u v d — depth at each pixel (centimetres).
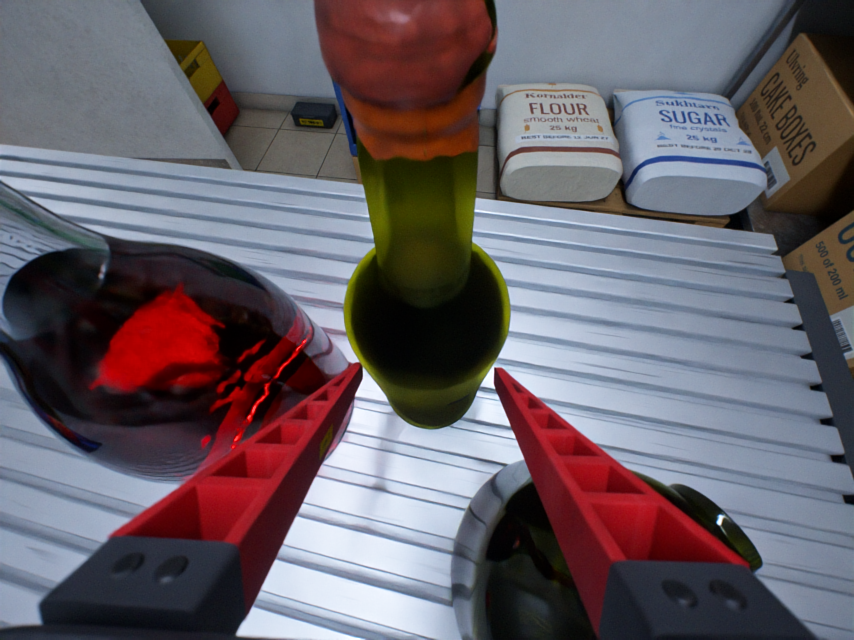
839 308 85.1
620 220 39.3
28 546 26.5
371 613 23.9
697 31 119.0
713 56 124.4
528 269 36.7
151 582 5.4
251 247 41.1
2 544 26.6
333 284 36.9
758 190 103.4
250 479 8.0
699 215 116.5
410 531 27.1
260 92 169.4
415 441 29.1
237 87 169.1
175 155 119.2
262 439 9.9
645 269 36.2
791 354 32.5
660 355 31.8
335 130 166.4
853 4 105.5
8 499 28.1
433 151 7.4
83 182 46.4
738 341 32.3
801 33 107.1
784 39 116.3
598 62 132.9
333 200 42.5
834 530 25.0
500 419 29.7
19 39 88.2
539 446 10.0
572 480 8.3
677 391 30.5
